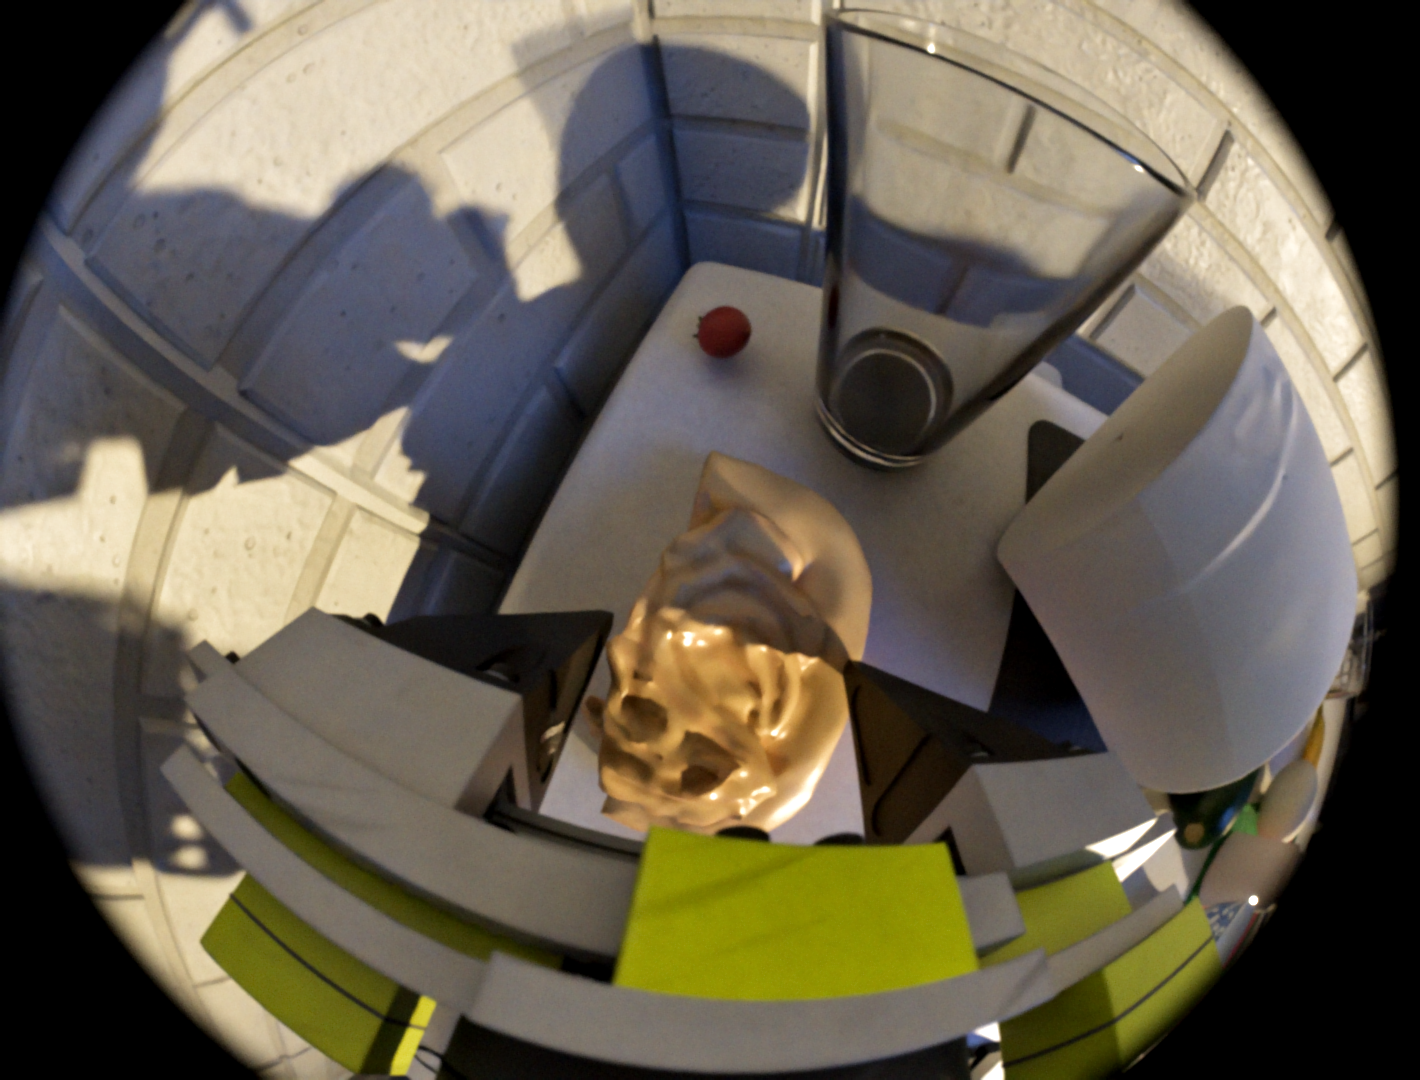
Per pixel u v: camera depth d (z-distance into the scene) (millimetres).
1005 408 172
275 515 111
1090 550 71
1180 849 71
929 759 63
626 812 110
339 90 60
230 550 93
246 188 55
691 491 173
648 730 95
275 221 71
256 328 84
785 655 112
